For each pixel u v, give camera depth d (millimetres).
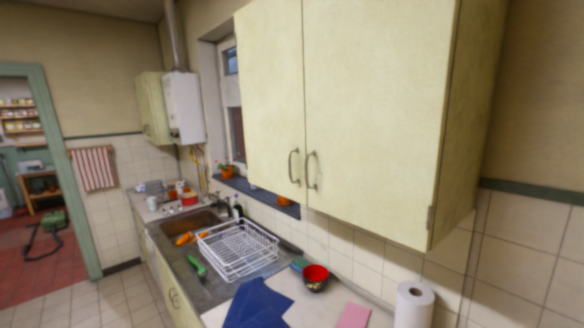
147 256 2531
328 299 1085
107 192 2570
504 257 679
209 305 1072
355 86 548
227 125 2144
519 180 622
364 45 511
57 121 2219
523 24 562
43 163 4692
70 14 2166
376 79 507
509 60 591
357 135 570
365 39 507
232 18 1503
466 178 593
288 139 766
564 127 546
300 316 1001
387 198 544
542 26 540
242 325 962
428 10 411
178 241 1827
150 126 2296
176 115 1994
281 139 793
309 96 661
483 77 539
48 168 4457
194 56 2019
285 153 792
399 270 936
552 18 527
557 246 594
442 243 793
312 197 735
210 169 2227
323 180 685
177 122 2011
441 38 405
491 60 555
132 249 2821
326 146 651
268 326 934
